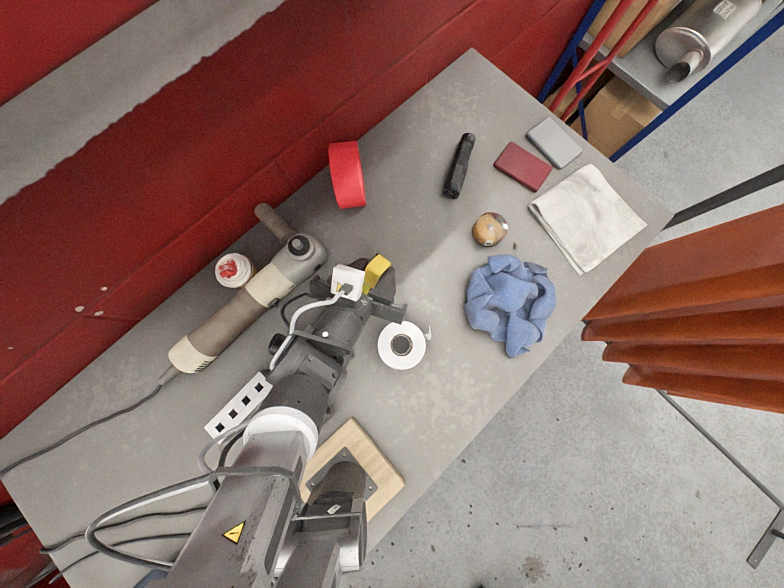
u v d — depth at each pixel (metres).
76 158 0.281
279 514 0.160
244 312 0.467
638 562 1.236
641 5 0.899
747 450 1.325
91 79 0.248
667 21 1.067
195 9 0.263
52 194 0.288
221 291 0.530
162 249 0.439
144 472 0.472
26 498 0.462
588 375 1.382
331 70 0.422
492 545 1.244
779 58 1.748
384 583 1.214
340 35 0.390
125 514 0.460
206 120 0.345
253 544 0.137
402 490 0.471
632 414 1.351
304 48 0.367
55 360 0.445
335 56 0.409
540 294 0.508
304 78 0.399
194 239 0.472
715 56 0.957
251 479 0.170
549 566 1.231
